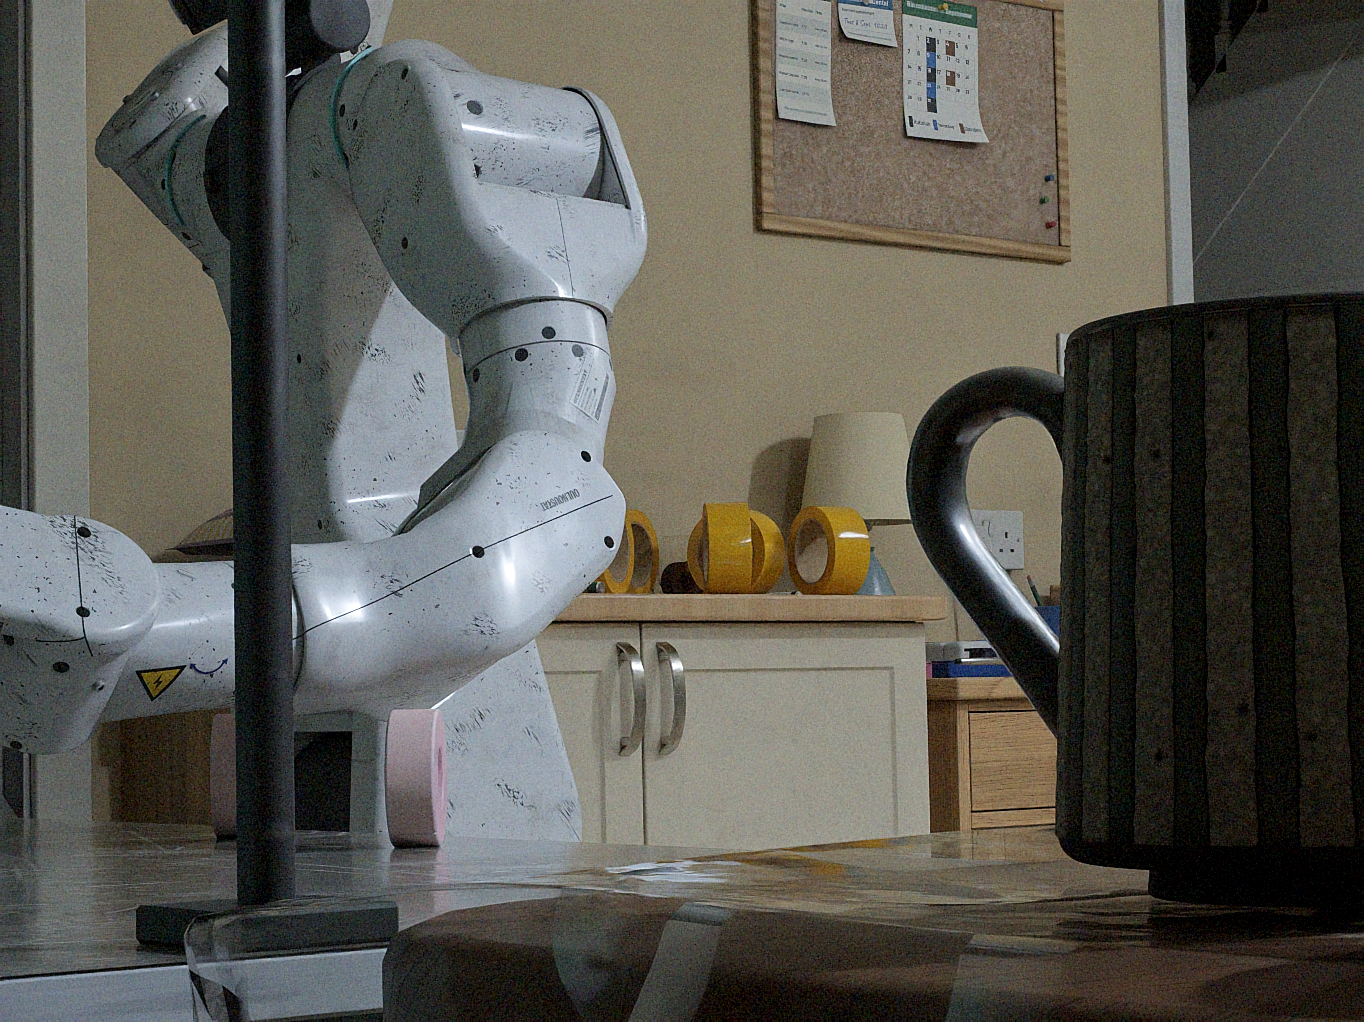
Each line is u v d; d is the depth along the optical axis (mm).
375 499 1881
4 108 3350
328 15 1886
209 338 3454
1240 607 414
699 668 3344
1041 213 4316
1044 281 4326
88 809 3302
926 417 480
